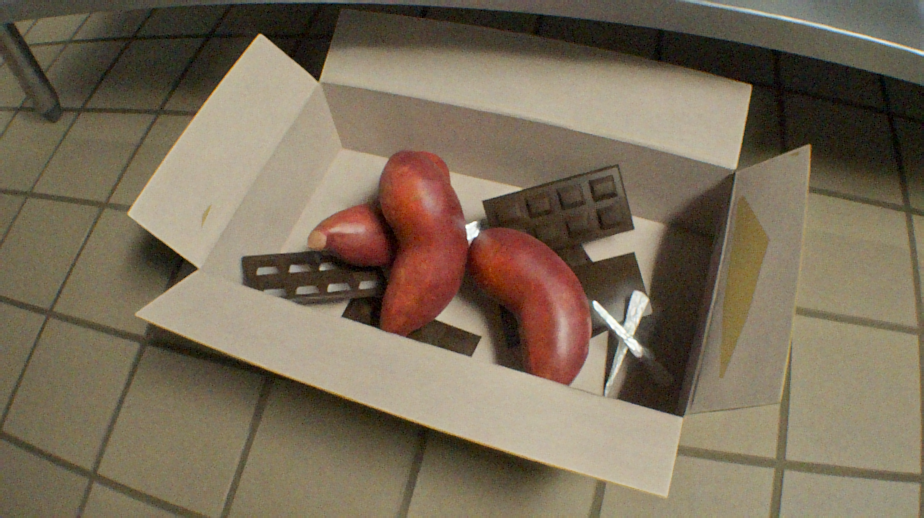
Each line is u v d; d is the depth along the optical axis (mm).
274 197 680
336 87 697
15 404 656
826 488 536
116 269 735
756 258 508
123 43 969
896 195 685
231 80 632
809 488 539
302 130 694
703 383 483
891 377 579
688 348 619
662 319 636
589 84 624
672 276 659
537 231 663
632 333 607
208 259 600
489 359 635
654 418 477
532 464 583
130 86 906
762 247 508
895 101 759
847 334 609
